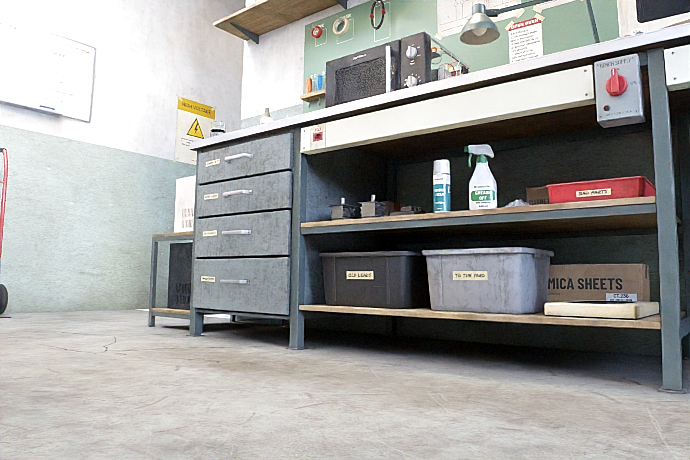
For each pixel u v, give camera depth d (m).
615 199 1.360
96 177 4.096
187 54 4.832
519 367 1.626
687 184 1.808
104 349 1.883
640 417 1.005
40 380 1.285
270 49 3.340
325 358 1.787
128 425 0.920
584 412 1.052
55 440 0.816
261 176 2.183
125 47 4.340
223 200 2.324
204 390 1.234
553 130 2.094
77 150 3.985
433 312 1.663
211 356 1.783
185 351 1.890
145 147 4.449
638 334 1.921
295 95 3.161
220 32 5.152
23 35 3.686
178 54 4.754
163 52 4.630
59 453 0.756
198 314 2.422
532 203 1.936
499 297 1.602
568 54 1.435
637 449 0.808
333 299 2.005
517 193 2.262
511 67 1.536
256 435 0.883
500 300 1.600
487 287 1.628
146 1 4.513
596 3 2.101
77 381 1.292
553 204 1.460
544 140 2.152
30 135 3.715
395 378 1.432
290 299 2.050
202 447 0.811
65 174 3.904
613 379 1.413
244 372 1.489
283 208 2.103
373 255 1.888
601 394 1.222
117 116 4.259
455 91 1.687
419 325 2.502
